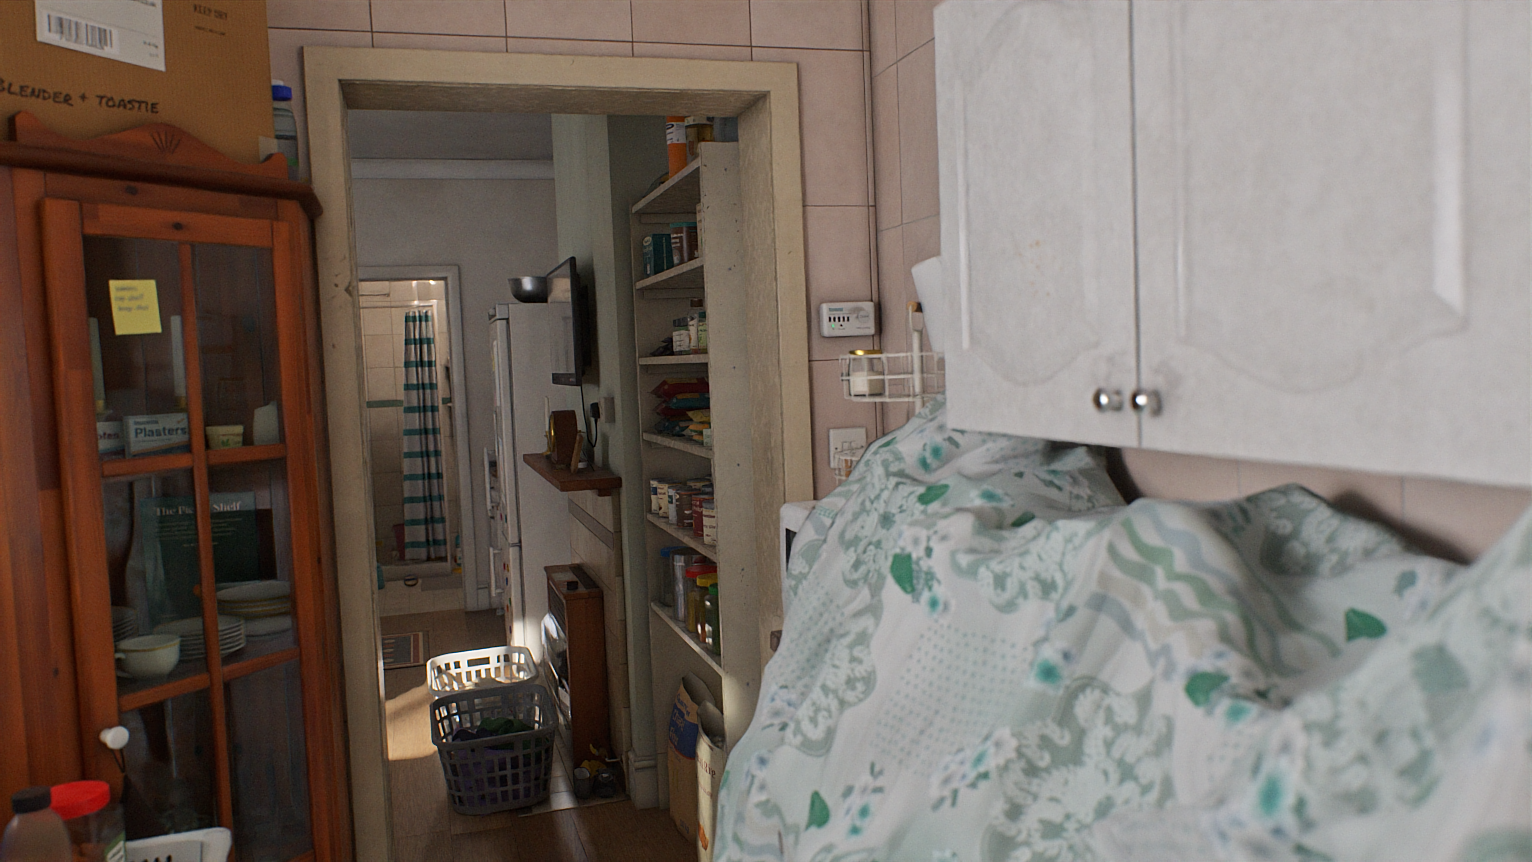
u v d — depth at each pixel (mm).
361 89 2254
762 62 2419
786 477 2488
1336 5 896
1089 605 1176
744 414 2843
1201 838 815
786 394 2476
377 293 8806
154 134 1716
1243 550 1173
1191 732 980
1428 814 540
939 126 1563
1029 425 1380
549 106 2470
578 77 2314
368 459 2392
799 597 1661
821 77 2475
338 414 2211
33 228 1557
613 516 3869
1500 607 625
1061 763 1142
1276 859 777
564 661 4684
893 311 2469
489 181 6974
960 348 1542
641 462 3775
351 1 2197
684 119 3044
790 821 1361
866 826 1254
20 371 1548
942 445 1665
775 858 1405
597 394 4212
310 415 1958
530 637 5231
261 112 1911
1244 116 1001
